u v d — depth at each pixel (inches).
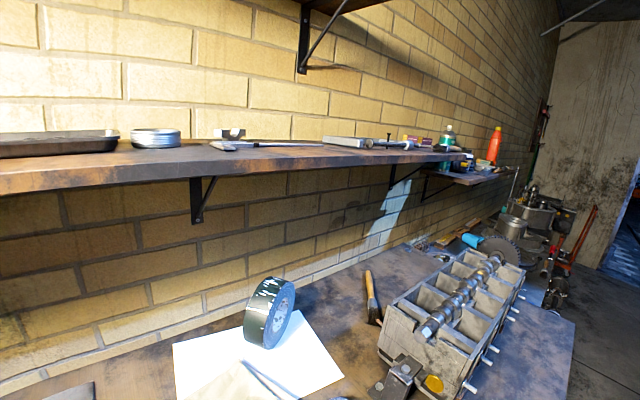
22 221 12.18
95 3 11.72
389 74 29.94
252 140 19.81
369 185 33.50
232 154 12.76
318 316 24.51
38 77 11.08
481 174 42.09
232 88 18.73
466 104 47.05
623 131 93.64
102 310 16.52
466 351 14.79
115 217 15.85
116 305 17.15
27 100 11.03
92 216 14.86
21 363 13.40
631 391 47.43
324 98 24.70
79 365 16.00
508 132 74.01
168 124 16.57
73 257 14.56
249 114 20.25
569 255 107.20
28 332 13.38
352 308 26.09
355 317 24.85
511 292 20.40
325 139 23.15
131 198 16.25
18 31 9.98
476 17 41.12
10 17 9.67
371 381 18.19
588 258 109.37
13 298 12.53
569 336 22.94
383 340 18.74
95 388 14.16
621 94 92.08
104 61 13.03
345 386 17.64
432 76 36.36
